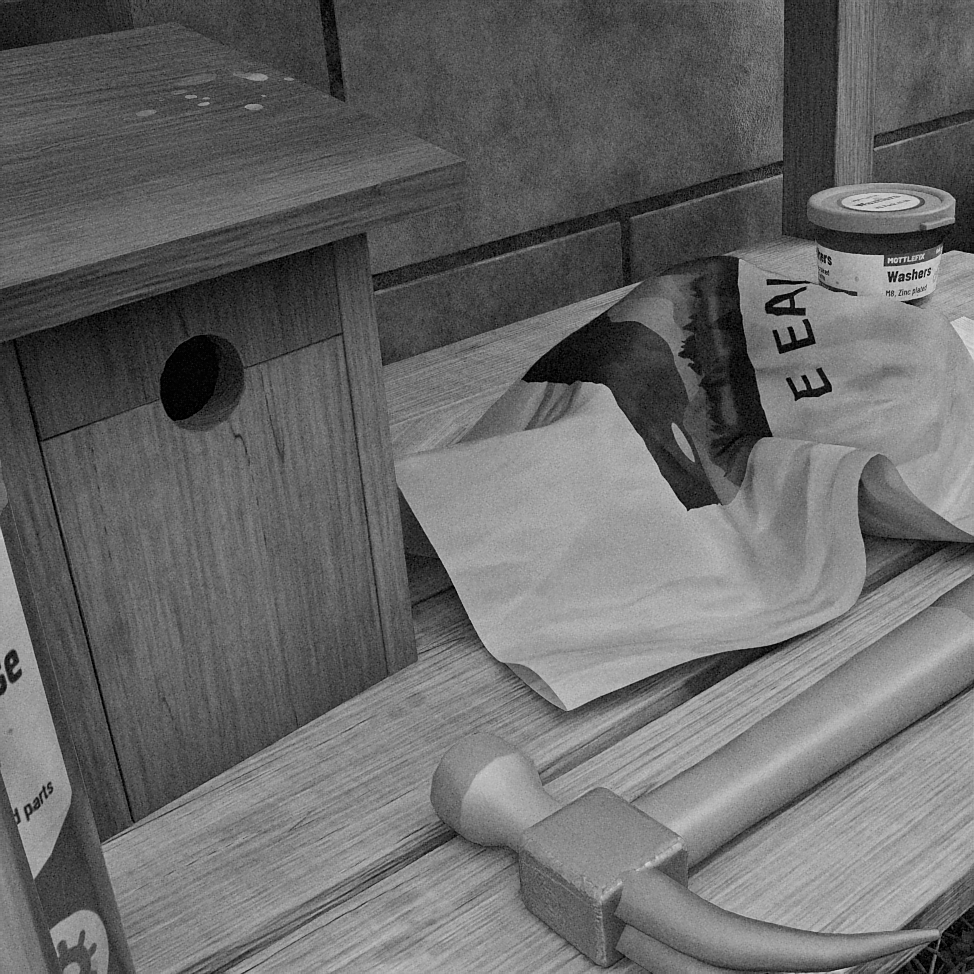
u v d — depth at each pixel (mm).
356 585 431
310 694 429
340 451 411
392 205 359
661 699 433
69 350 337
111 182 335
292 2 718
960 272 823
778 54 977
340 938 342
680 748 404
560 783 393
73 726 367
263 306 376
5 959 162
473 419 600
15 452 333
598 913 313
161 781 394
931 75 1105
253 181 344
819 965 291
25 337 327
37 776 261
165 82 399
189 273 319
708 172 967
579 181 889
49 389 335
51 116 368
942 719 406
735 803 348
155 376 357
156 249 309
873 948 292
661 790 352
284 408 391
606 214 918
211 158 354
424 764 407
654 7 886
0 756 251
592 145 887
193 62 417
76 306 300
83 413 344
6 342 324
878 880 345
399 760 410
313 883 361
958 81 1132
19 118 364
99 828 382
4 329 289
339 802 393
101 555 359
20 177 332
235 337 372
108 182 335
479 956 332
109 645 368
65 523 349
